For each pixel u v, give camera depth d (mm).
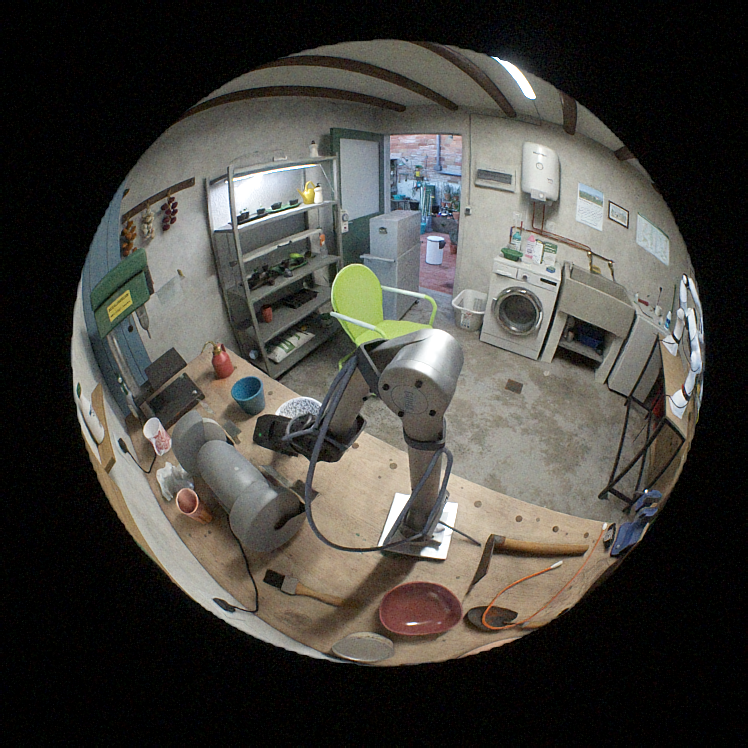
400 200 6894
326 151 2113
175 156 914
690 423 626
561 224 2083
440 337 271
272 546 431
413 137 5941
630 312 1598
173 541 348
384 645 217
